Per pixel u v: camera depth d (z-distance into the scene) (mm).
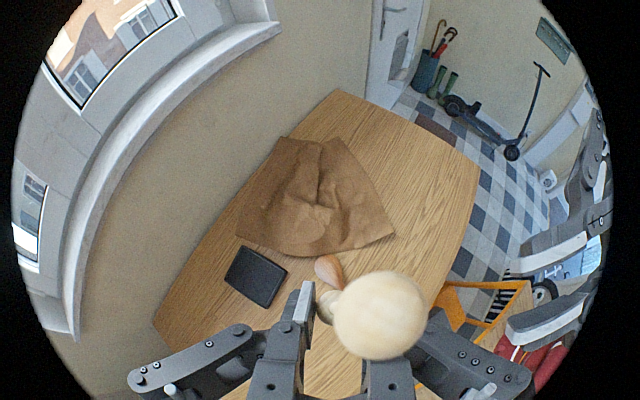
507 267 877
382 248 342
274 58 291
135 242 230
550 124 621
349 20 362
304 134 462
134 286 246
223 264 361
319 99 511
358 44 479
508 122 1147
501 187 1131
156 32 134
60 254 95
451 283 825
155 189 236
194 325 309
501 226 1014
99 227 151
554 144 658
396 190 382
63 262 96
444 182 375
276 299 326
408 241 340
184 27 166
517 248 904
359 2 328
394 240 345
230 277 333
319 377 252
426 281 304
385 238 349
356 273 331
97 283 150
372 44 526
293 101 423
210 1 159
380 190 386
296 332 59
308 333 68
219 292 338
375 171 404
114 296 192
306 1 232
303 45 321
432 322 52
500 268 894
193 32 187
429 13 895
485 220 1064
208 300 332
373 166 409
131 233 216
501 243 965
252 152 410
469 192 357
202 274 356
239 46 196
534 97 566
